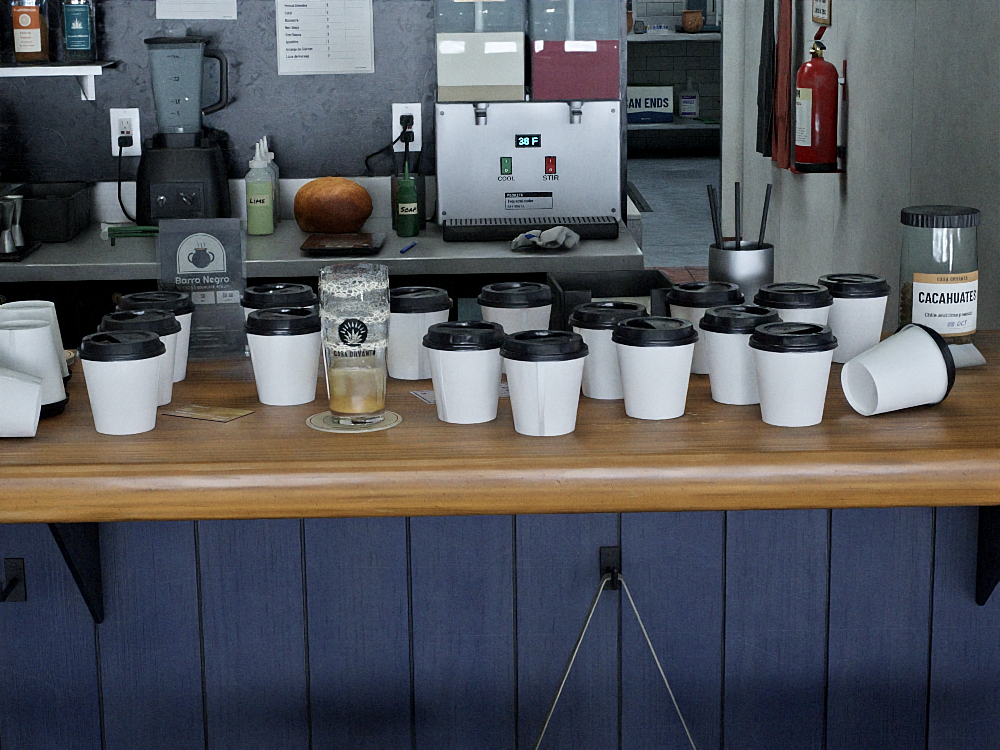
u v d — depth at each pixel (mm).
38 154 4774
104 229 4509
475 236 4399
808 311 2263
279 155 4787
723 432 2035
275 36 4727
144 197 4532
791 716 2325
